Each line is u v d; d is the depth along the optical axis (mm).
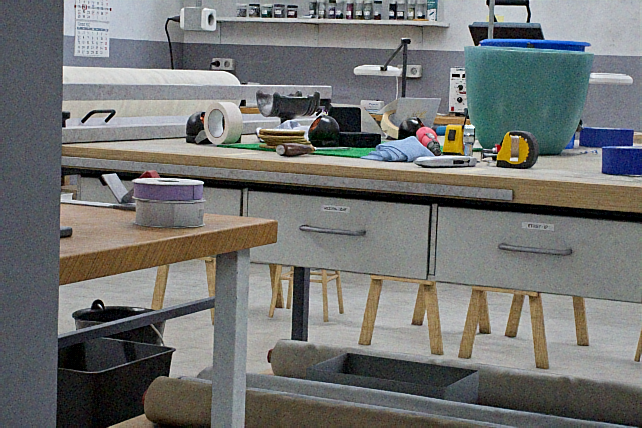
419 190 2583
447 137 2977
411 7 7917
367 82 8070
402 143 2851
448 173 2563
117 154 2880
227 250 1574
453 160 2711
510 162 2756
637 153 2630
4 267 1025
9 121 1017
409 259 2637
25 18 1024
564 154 3313
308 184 2691
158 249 1447
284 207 2747
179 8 8525
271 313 6051
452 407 3500
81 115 3779
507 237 2549
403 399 3559
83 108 3769
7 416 1041
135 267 1412
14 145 1024
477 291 5358
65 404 3743
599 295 2481
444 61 7853
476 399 3839
